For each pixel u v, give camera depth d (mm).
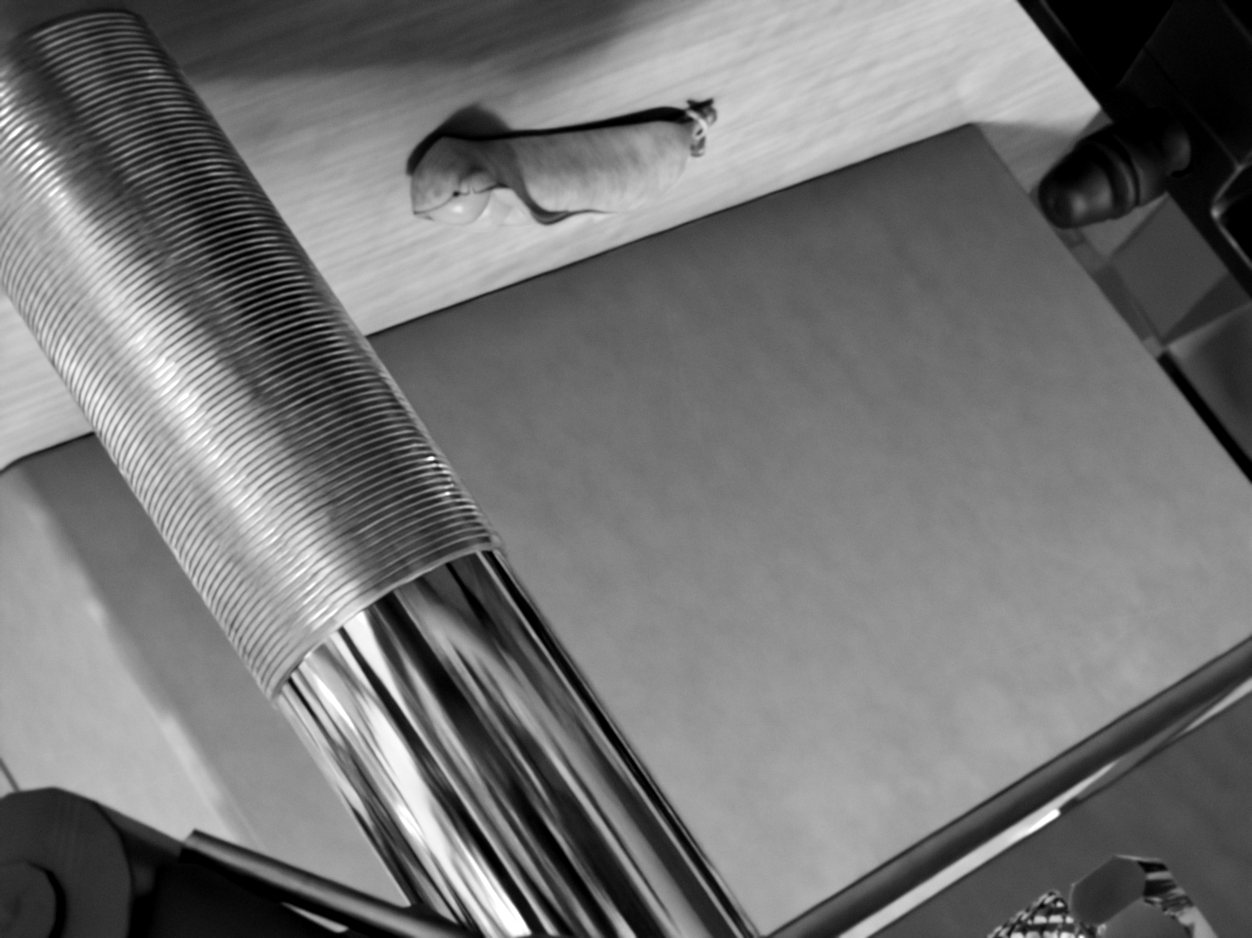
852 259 479
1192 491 486
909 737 423
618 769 243
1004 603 449
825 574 434
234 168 262
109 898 136
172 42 303
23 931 137
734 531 430
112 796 380
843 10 424
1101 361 495
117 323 252
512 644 245
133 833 139
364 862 366
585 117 397
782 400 451
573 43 371
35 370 356
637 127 404
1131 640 458
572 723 243
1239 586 478
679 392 441
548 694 243
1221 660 466
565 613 405
